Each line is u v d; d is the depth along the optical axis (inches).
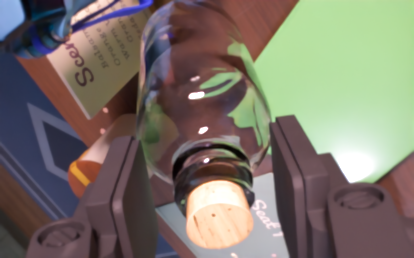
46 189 100.44
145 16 17.41
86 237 3.42
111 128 21.66
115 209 3.79
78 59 14.44
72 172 20.14
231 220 4.19
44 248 3.34
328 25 15.60
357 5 14.79
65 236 3.58
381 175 18.28
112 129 21.50
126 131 21.21
